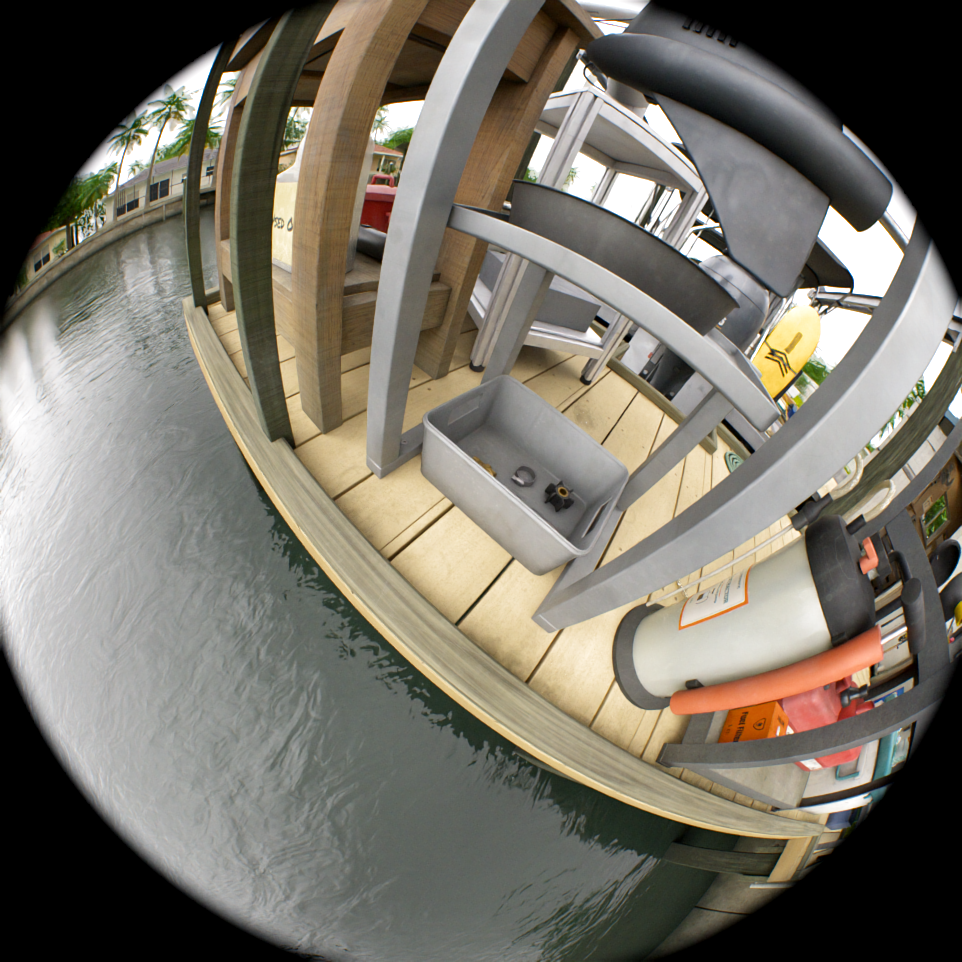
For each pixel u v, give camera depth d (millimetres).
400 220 203
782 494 139
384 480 498
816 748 96
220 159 261
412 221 198
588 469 564
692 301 195
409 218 198
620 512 586
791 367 1874
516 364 858
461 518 502
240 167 110
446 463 453
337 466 484
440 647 333
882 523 177
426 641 333
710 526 188
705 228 1267
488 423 649
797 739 134
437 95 104
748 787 209
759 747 179
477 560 467
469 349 831
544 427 579
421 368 701
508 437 643
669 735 352
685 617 345
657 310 175
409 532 459
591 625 454
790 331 1709
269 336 295
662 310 173
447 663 324
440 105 111
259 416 390
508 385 578
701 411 391
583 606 336
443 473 475
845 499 1087
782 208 110
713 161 126
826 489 2188
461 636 349
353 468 492
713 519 184
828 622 143
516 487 573
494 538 489
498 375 603
